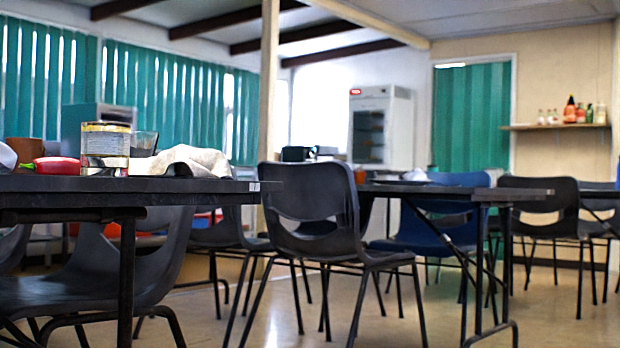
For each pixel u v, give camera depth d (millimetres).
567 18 5700
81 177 950
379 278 4627
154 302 1495
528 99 6052
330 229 3559
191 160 1186
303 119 7565
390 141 6315
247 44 6696
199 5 5507
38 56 5018
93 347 2682
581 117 5568
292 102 7667
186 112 6258
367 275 2276
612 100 5619
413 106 6677
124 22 5762
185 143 6252
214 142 6577
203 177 1199
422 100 6685
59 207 952
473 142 6374
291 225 6898
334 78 7329
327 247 2366
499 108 6252
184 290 4133
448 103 6555
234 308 2619
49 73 5088
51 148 5024
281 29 6307
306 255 2468
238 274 4910
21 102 4913
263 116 4642
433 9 5523
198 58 6484
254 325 3172
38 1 5104
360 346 2811
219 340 2854
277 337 2937
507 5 5346
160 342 2793
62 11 5272
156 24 6029
